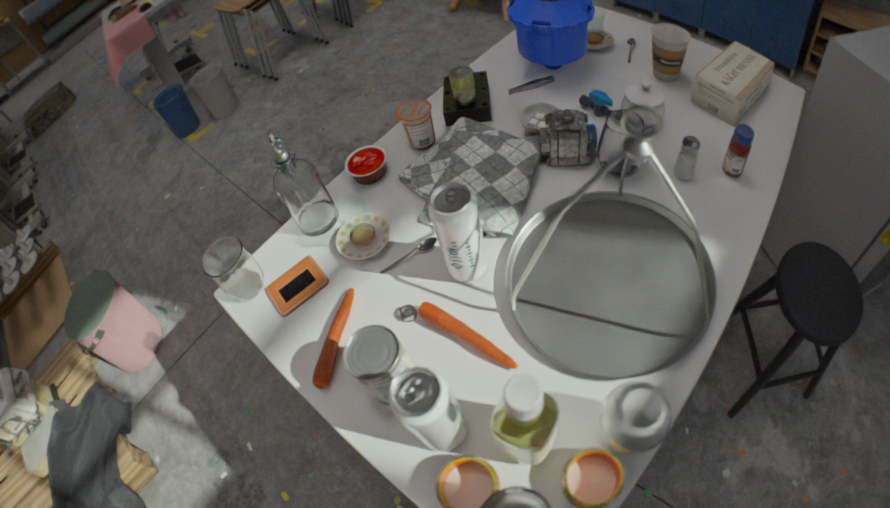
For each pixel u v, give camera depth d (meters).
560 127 0.777
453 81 0.877
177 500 1.308
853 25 1.571
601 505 0.488
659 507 1.089
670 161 0.806
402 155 0.932
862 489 0.921
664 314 0.644
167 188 2.276
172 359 1.646
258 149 2.284
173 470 1.376
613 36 1.066
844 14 1.635
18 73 5.023
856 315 0.825
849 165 0.906
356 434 0.628
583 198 0.782
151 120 2.787
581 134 0.776
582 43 0.916
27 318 1.938
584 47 0.932
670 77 0.922
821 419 1.078
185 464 1.386
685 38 0.870
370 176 0.880
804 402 1.129
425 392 0.481
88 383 1.472
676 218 0.720
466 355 0.669
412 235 0.811
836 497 0.932
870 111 0.777
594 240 0.738
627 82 0.953
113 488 1.208
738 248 0.679
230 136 2.414
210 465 1.375
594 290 0.688
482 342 0.654
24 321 1.931
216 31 3.441
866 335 1.172
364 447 0.615
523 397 0.420
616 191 0.788
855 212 0.927
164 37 3.780
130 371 1.629
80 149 2.894
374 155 0.893
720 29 2.103
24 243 1.822
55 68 4.721
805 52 2.087
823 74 0.894
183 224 2.077
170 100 2.295
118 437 1.320
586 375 0.619
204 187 2.203
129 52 2.178
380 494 1.259
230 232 1.977
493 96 0.992
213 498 1.305
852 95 0.818
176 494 1.321
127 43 2.130
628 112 0.439
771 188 0.730
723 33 2.107
